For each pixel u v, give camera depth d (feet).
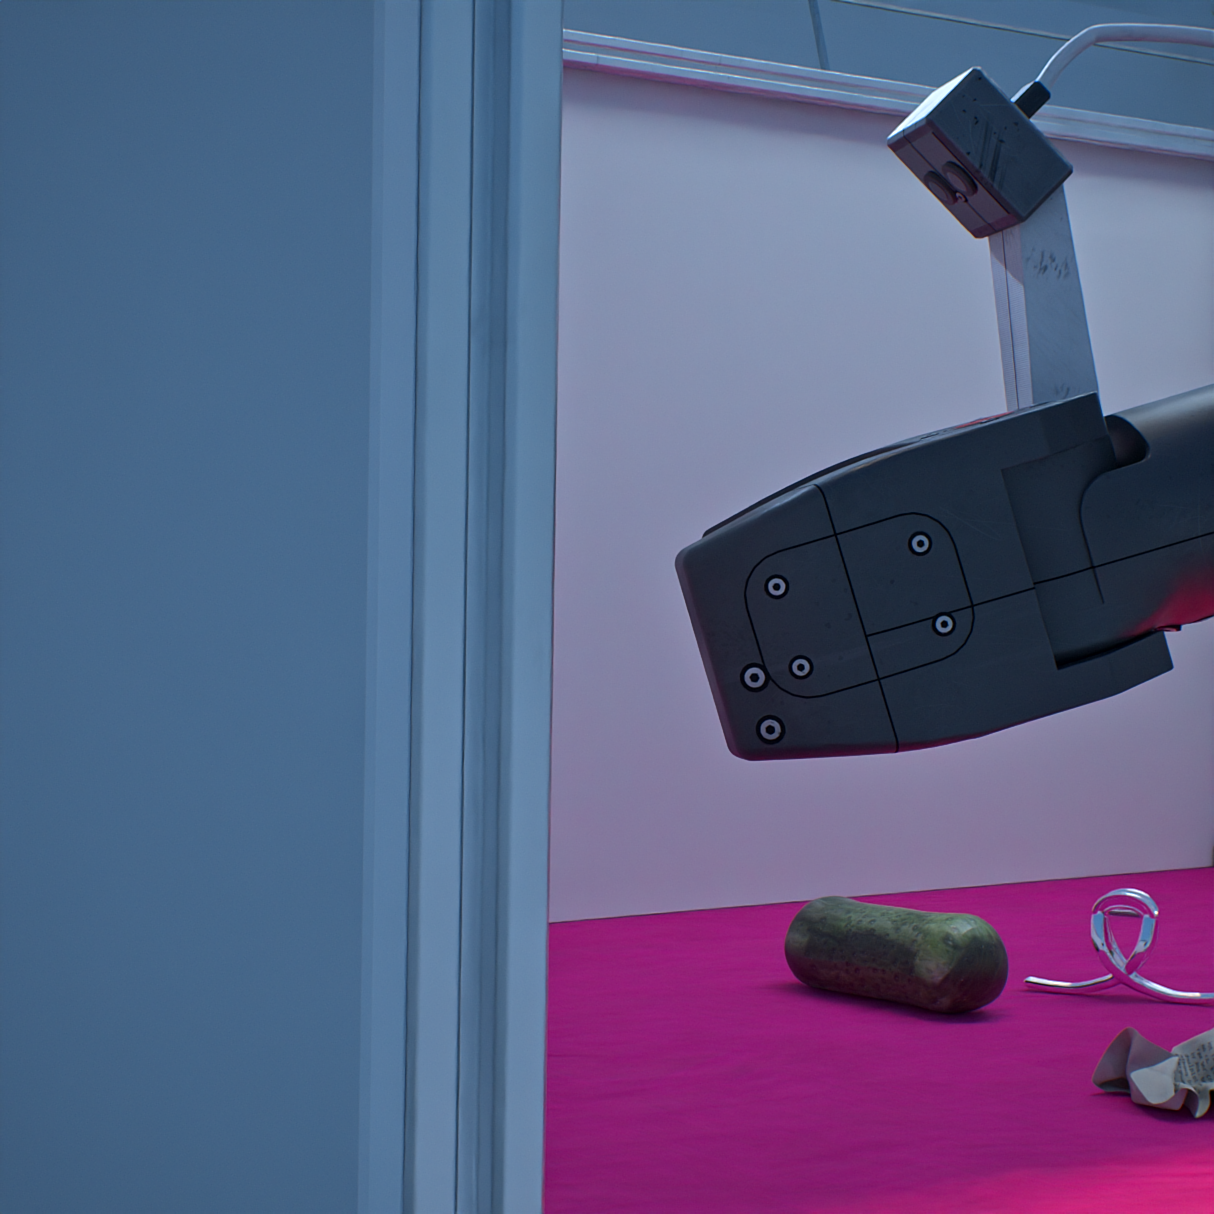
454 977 0.995
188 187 1.084
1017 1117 3.684
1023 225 2.475
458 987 0.997
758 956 5.090
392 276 0.967
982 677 2.316
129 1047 1.134
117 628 1.142
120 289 1.137
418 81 0.974
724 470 5.717
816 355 5.861
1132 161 6.435
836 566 2.293
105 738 1.153
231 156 1.054
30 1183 1.219
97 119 1.155
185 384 1.088
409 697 0.980
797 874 5.882
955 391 6.116
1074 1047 4.215
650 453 5.595
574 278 5.462
